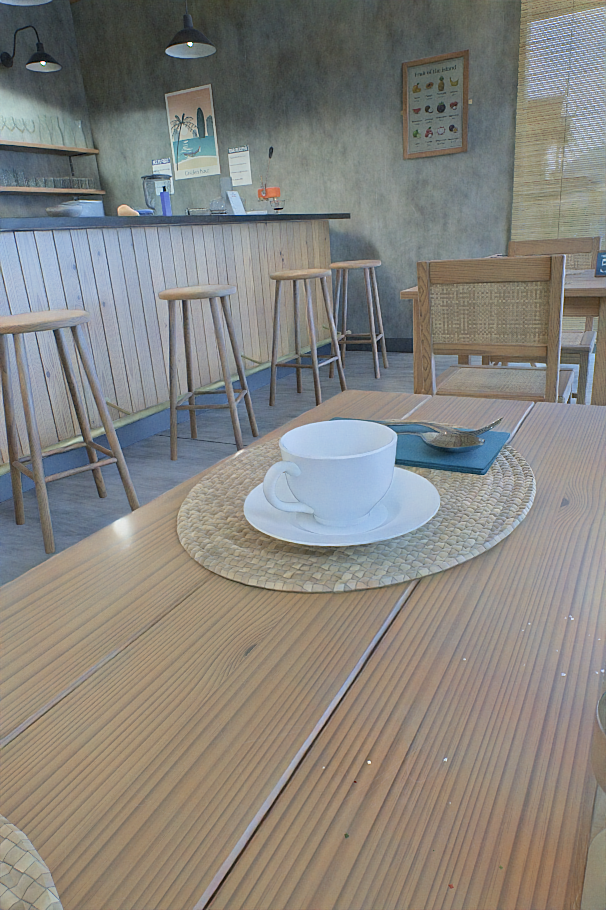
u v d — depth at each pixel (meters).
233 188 5.263
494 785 0.250
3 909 0.210
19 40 5.057
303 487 0.432
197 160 5.325
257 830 0.243
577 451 0.597
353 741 0.277
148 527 0.501
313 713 0.294
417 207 4.583
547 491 0.515
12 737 0.295
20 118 5.137
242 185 5.213
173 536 0.482
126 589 0.412
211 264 3.582
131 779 0.265
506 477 0.534
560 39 3.788
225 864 0.227
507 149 4.174
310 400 3.770
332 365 4.260
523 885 0.212
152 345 3.225
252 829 0.240
